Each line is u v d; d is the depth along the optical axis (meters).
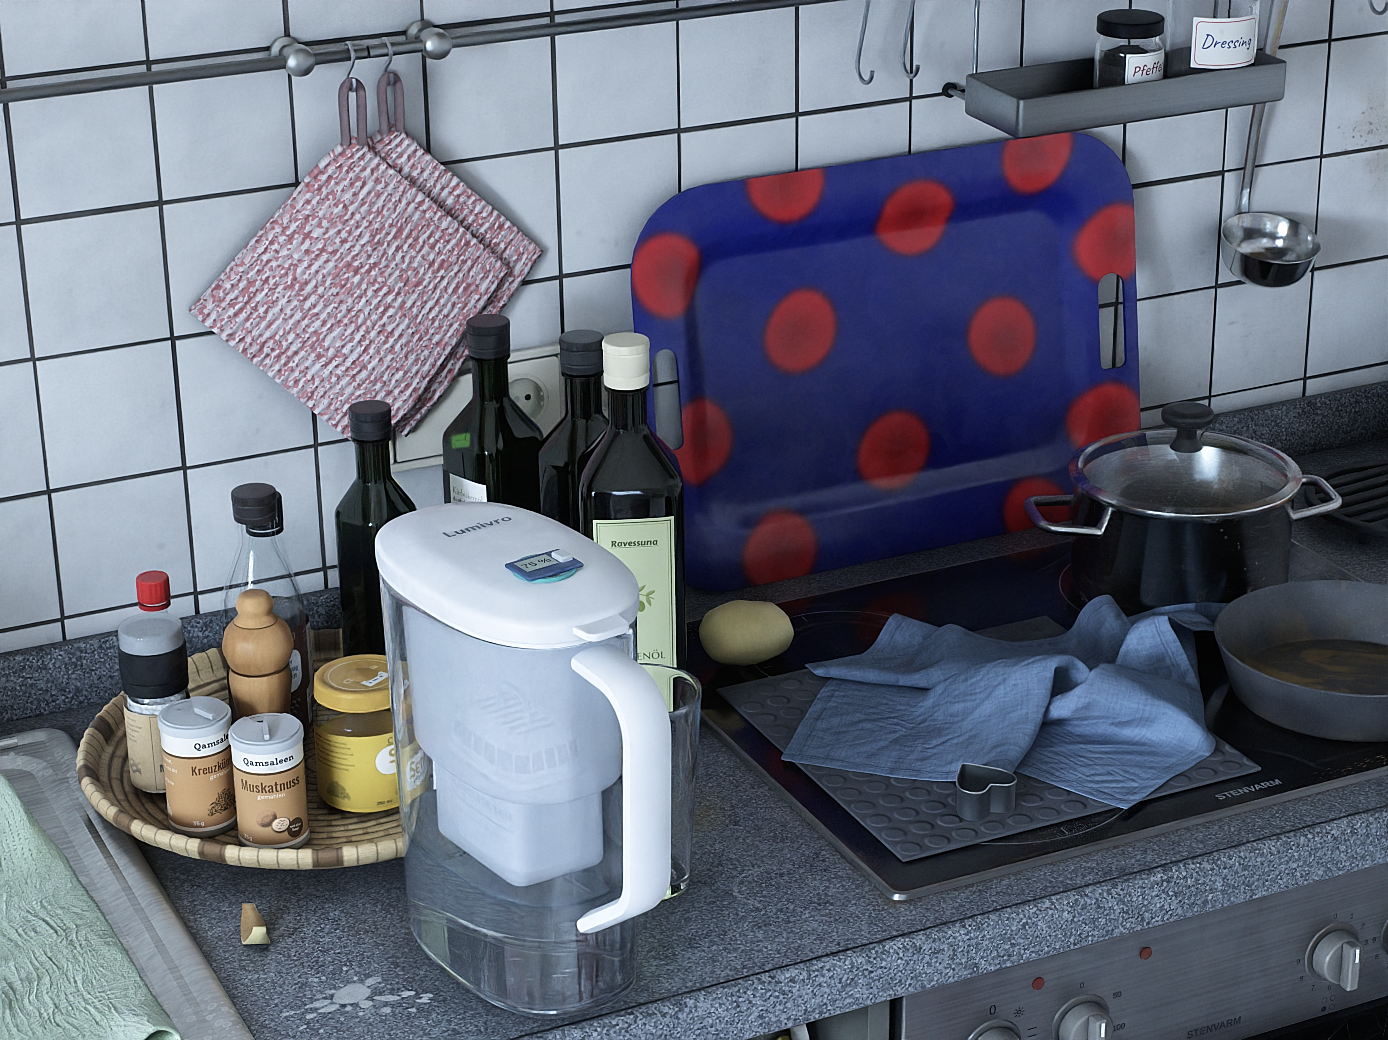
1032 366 2.422
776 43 2.236
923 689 2.136
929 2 2.282
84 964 1.805
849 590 2.314
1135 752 2.040
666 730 1.630
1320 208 2.524
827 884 1.894
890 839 1.933
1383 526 2.384
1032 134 2.213
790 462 2.344
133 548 2.151
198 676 2.153
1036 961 1.902
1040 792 1.990
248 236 2.104
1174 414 2.241
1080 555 2.274
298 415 2.170
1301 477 2.253
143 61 2.026
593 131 2.194
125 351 2.093
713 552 2.314
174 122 2.050
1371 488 2.474
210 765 1.930
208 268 2.099
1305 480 2.321
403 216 2.121
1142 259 2.460
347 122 2.066
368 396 2.154
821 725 2.084
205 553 2.178
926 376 2.380
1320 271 2.548
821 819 1.966
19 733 2.098
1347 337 2.588
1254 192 2.486
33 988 1.783
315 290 2.112
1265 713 2.082
